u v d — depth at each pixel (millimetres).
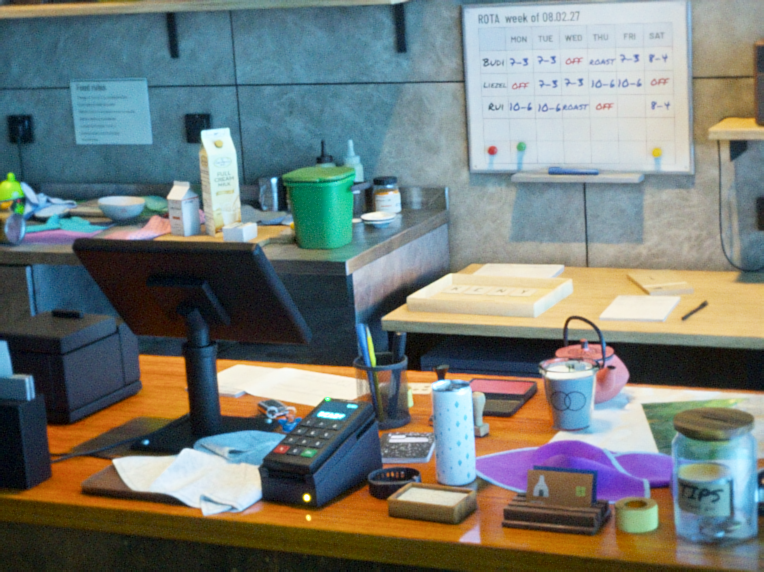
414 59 4519
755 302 3981
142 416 2703
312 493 2240
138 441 2550
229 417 2640
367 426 2343
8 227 4437
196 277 2463
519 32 4367
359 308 4077
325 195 4104
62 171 5058
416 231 4378
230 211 4299
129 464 2429
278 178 4675
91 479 2384
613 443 2425
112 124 4944
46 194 5084
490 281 4275
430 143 4556
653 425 2491
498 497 2241
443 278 4281
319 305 4775
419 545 2121
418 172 4590
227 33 4728
